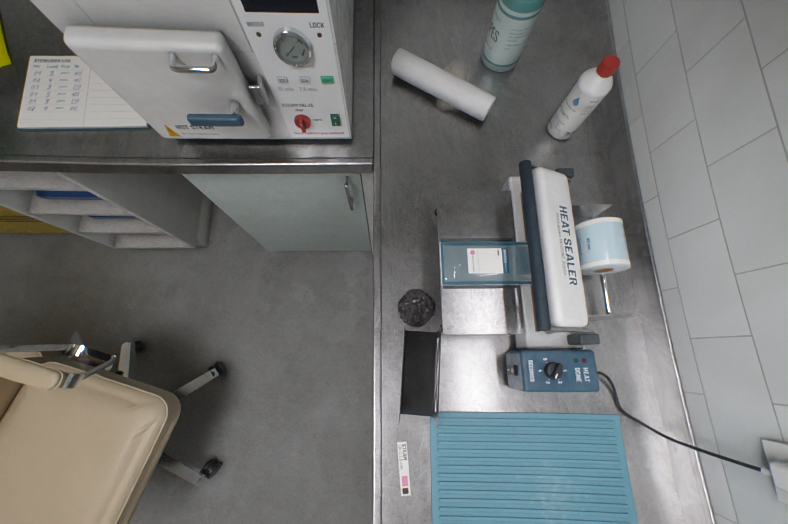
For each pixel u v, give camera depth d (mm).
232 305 1647
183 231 1512
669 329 667
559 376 598
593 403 692
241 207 1134
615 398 690
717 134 578
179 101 645
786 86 487
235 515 1438
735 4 557
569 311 567
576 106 734
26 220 1497
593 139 837
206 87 611
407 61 822
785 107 488
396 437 676
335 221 1258
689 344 626
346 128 782
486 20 922
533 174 627
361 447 1498
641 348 718
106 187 1111
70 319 1631
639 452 671
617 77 808
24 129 835
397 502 649
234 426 1519
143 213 1269
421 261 762
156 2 516
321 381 1564
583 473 659
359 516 1436
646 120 725
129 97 638
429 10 930
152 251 1711
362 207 1142
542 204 606
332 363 1583
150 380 1565
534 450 667
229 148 830
